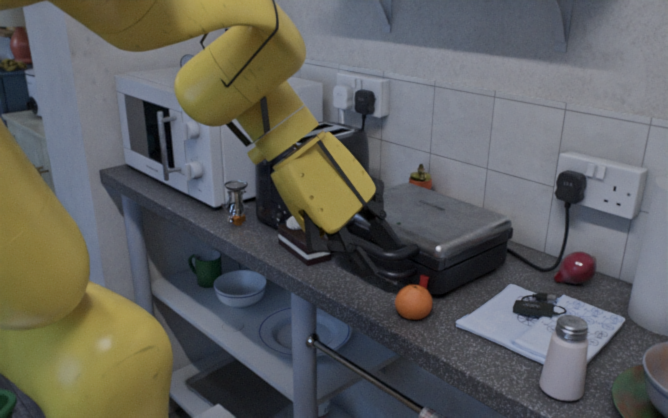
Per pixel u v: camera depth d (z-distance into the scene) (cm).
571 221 116.9
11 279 36.1
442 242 102.5
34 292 37.3
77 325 42.9
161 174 156.0
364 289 108.8
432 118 135.2
